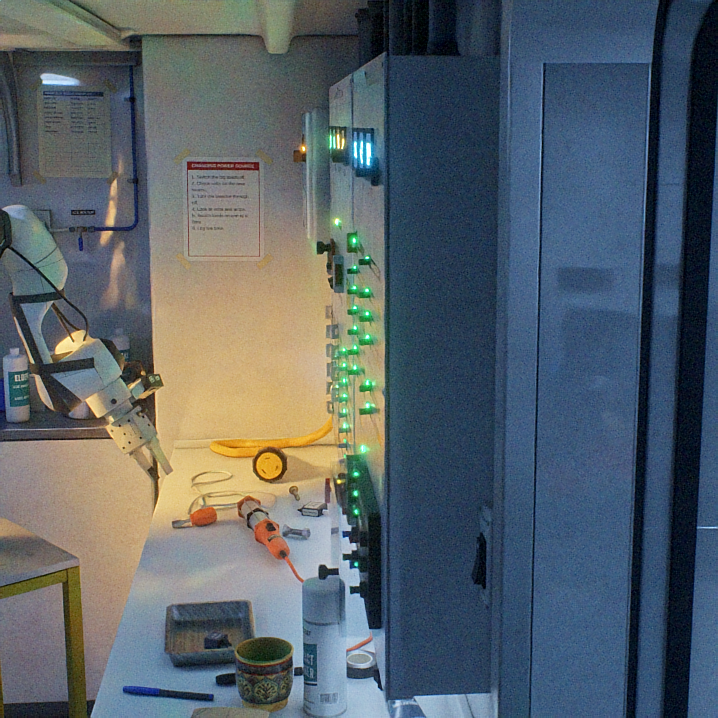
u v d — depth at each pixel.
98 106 3.758
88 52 3.674
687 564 1.288
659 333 1.249
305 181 2.810
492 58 1.322
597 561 1.254
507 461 1.226
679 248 1.234
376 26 2.279
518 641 1.264
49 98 3.743
